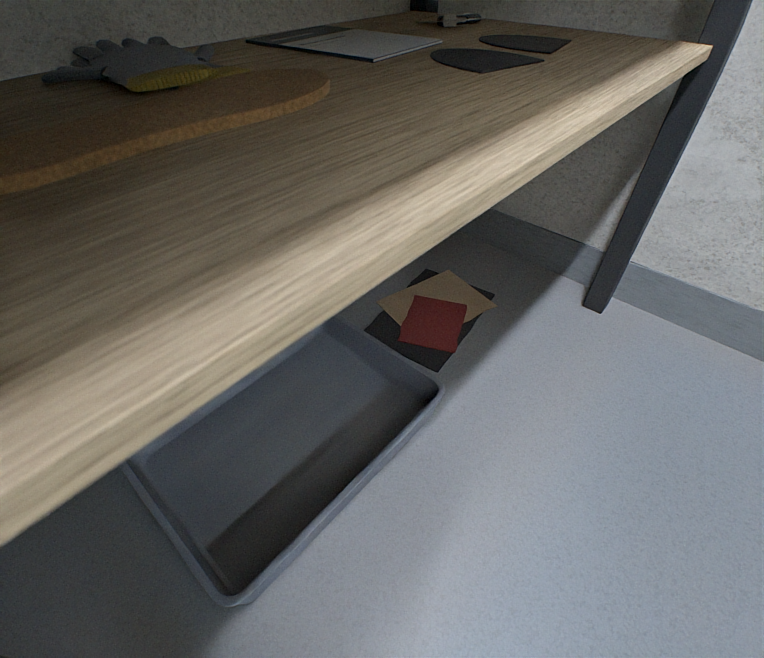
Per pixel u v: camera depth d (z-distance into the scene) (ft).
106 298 0.498
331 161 0.795
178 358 0.426
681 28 1.919
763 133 1.915
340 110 1.031
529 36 1.769
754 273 2.228
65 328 0.460
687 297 2.506
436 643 1.454
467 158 0.803
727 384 2.283
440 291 2.876
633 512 1.779
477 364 2.404
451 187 0.710
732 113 1.954
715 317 2.456
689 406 2.178
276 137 0.894
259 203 0.672
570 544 1.688
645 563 1.633
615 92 1.152
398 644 1.452
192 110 0.947
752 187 2.047
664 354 2.451
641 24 2.011
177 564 1.643
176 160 0.807
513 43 1.647
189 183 0.730
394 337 2.559
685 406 2.178
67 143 0.801
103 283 0.520
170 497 1.826
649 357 2.434
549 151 0.855
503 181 0.753
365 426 2.089
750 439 2.031
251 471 1.915
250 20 1.920
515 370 2.369
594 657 1.419
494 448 2.011
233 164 0.789
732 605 1.521
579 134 0.946
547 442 2.032
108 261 0.555
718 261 2.315
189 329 0.458
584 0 2.114
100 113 0.943
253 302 0.490
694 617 1.497
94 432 0.363
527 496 1.837
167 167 0.783
